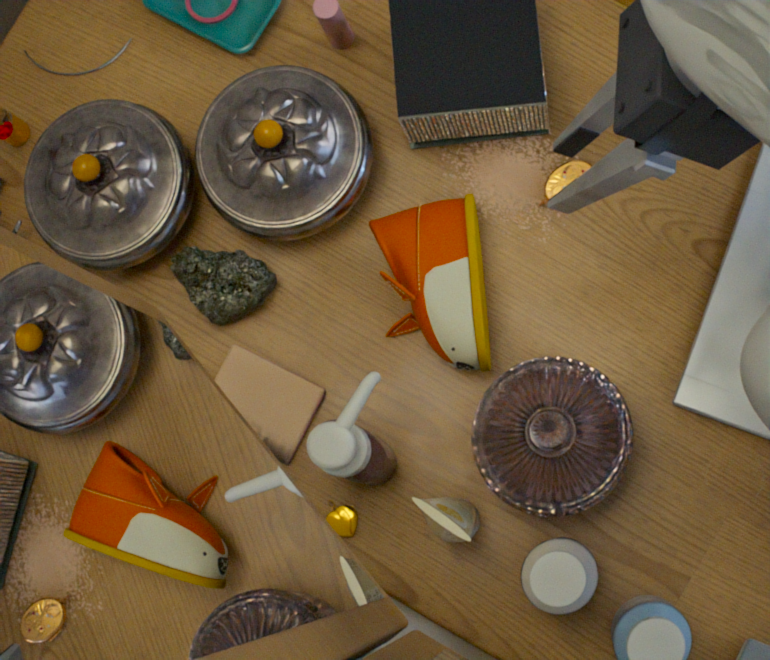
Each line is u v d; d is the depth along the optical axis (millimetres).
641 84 679
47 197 1005
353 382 1024
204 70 1070
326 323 1032
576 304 1009
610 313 1004
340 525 1006
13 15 1229
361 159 986
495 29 965
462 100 962
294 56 1061
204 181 998
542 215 1020
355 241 1037
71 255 1007
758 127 558
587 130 800
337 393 1025
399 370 1021
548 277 1014
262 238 1010
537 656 982
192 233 1055
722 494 978
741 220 989
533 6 963
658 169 712
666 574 976
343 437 889
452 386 1014
